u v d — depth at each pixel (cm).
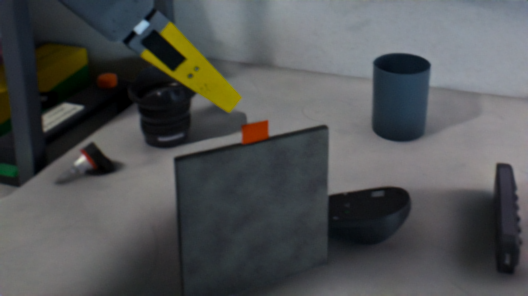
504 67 103.9
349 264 65.5
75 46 118.1
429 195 77.5
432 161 84.8
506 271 63.2
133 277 62.6
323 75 109.5
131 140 86.9
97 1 42.5
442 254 67.5
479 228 71.9
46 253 65.4
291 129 91.5
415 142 89.3
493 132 92.9
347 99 101.2
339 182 79.4
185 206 56.0
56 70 110.8
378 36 107.2
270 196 59.9
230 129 90.8
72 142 98.8
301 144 60.0
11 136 93.1
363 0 106.1
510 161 85.6
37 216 70.9
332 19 108.2
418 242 69.2
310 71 110.9
